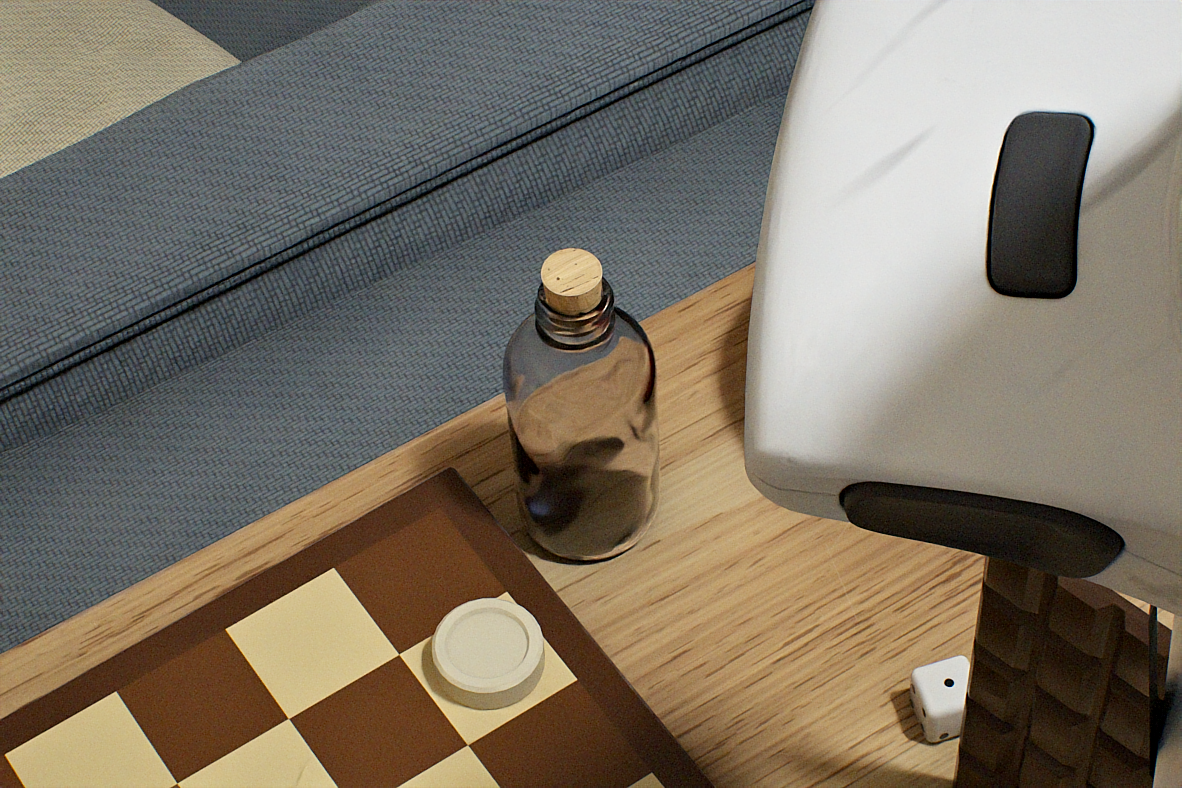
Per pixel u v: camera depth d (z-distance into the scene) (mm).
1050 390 273
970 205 282
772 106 978
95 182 907
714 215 946
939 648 689
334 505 726
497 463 733
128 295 889
